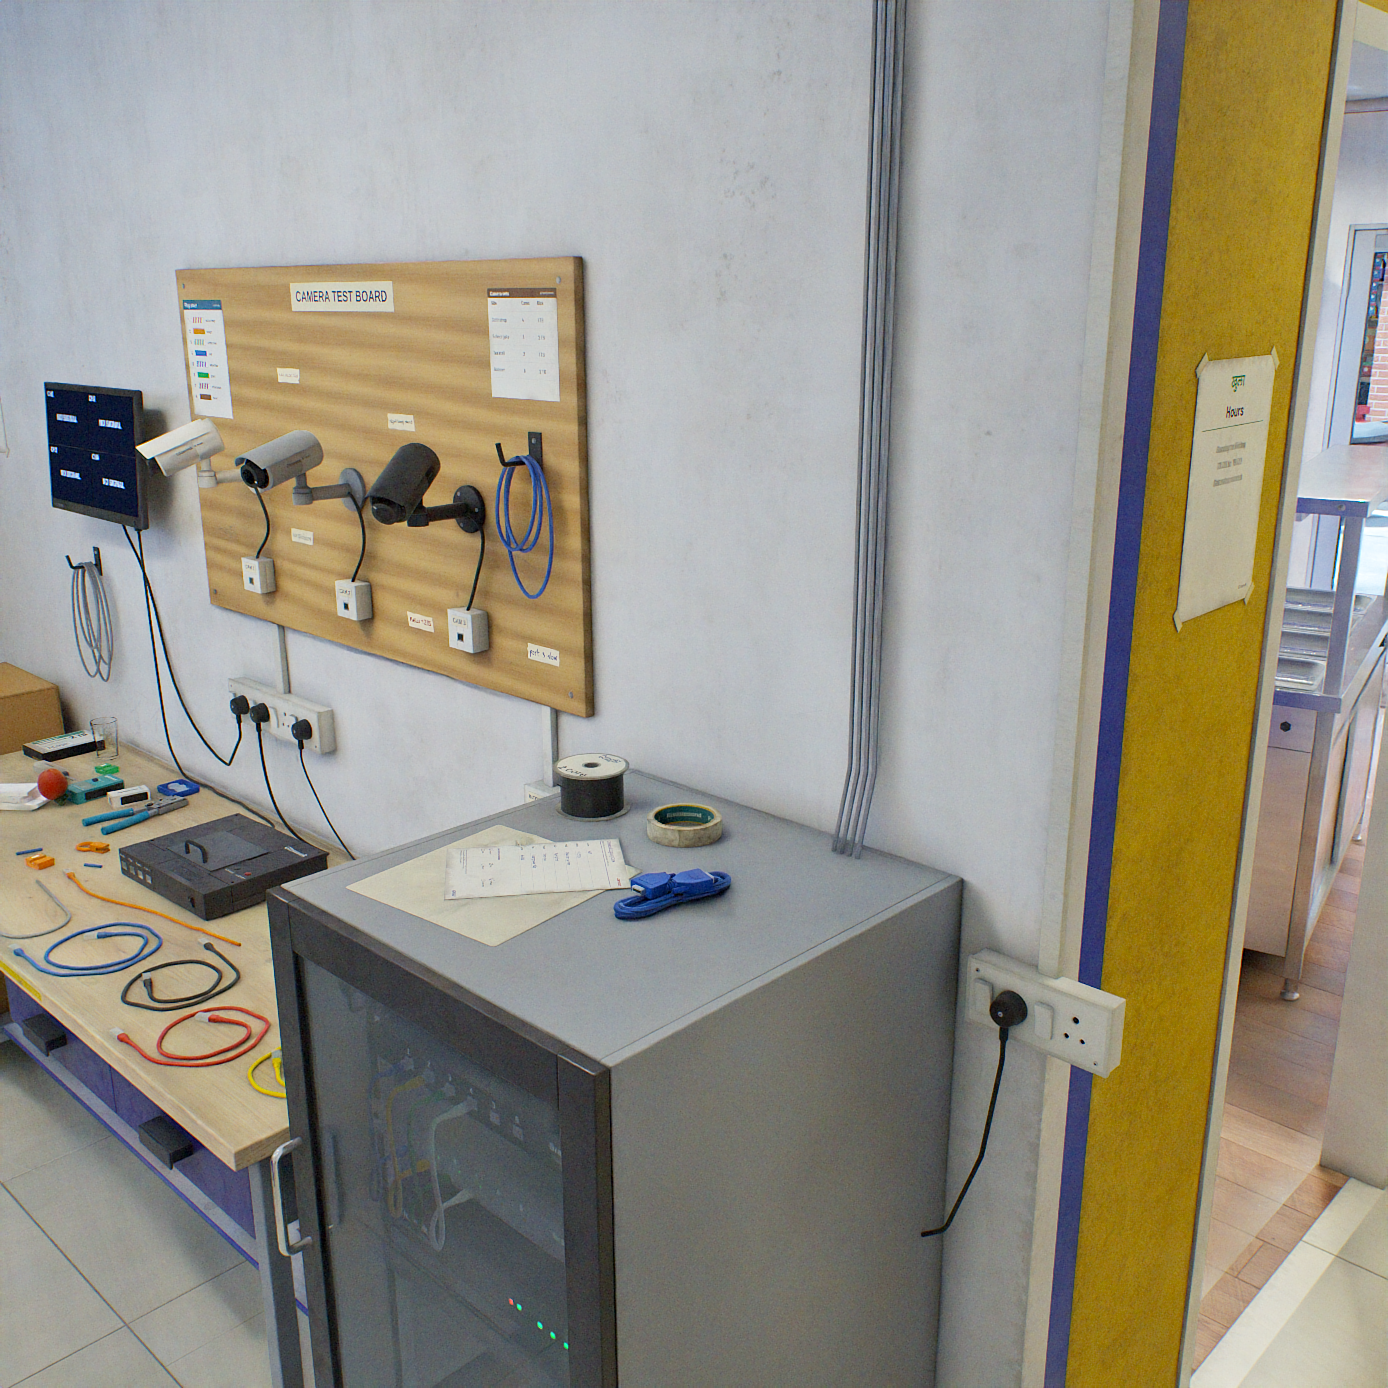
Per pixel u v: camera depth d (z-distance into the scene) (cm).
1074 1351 179.0
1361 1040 282.5
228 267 244.6
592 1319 126.1
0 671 341.7
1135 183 131.8
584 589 192.7
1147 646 153.7
